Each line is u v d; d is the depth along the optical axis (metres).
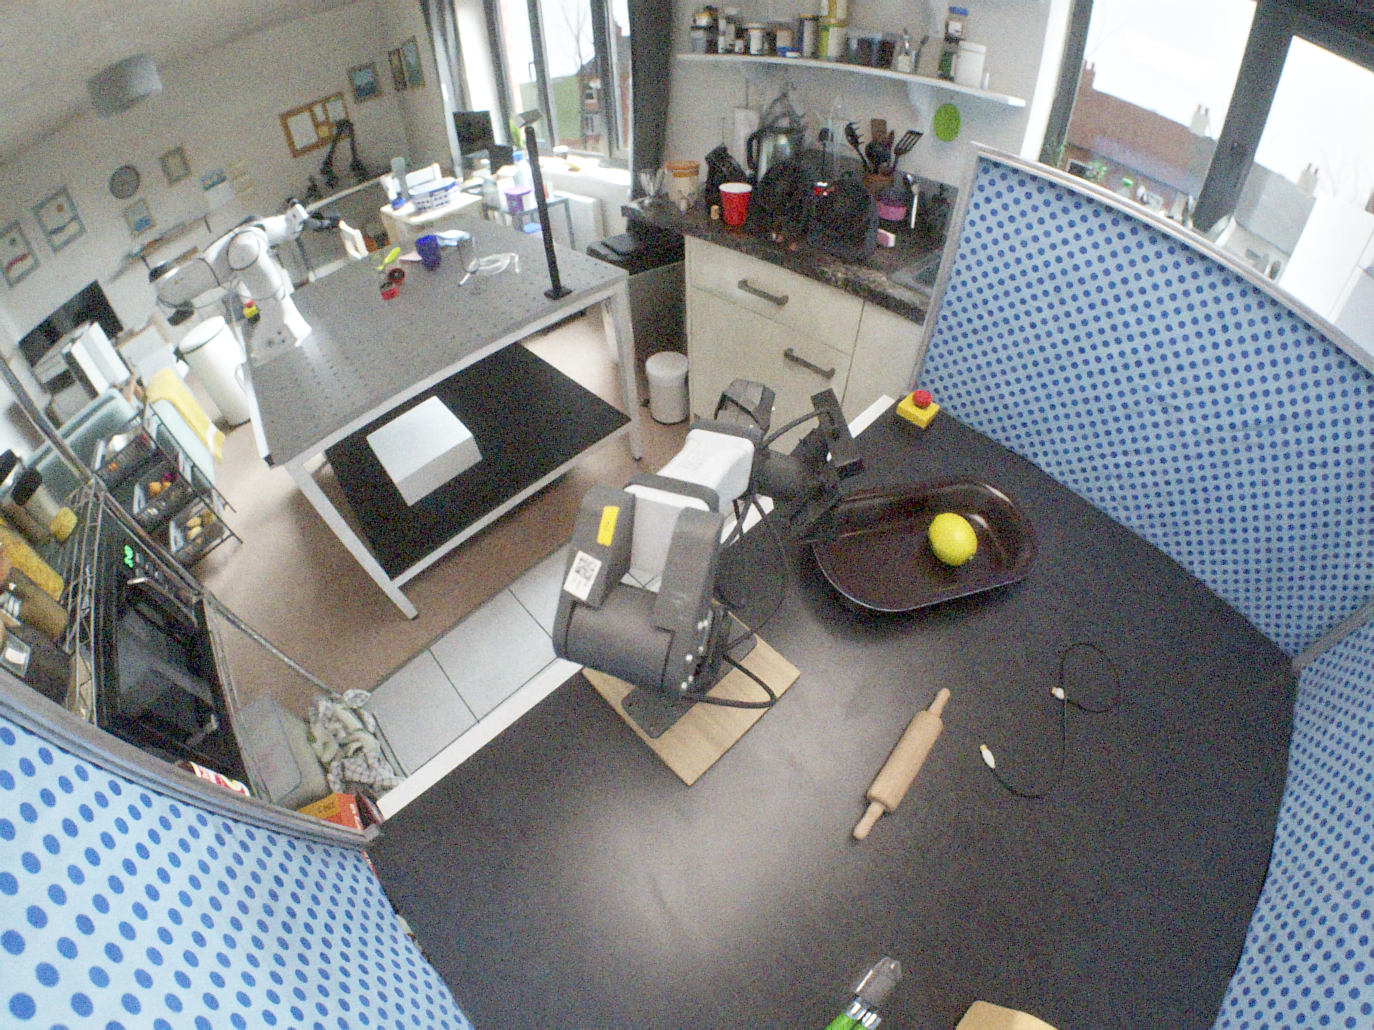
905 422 0.983
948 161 1.247
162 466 1.523
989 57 0.952
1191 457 0.649
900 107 1.235
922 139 1.258
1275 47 0.455
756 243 1.280
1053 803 0.523
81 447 1.203
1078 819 0.502
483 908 0.479
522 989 0.417
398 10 2.581
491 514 1.594
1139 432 0.717
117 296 2.498
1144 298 0.598
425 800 0.563
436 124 3.228
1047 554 0.788
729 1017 0.400
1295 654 0.566
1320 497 0.456
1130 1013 0.304
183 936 0.171
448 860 0.514
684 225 1.407
